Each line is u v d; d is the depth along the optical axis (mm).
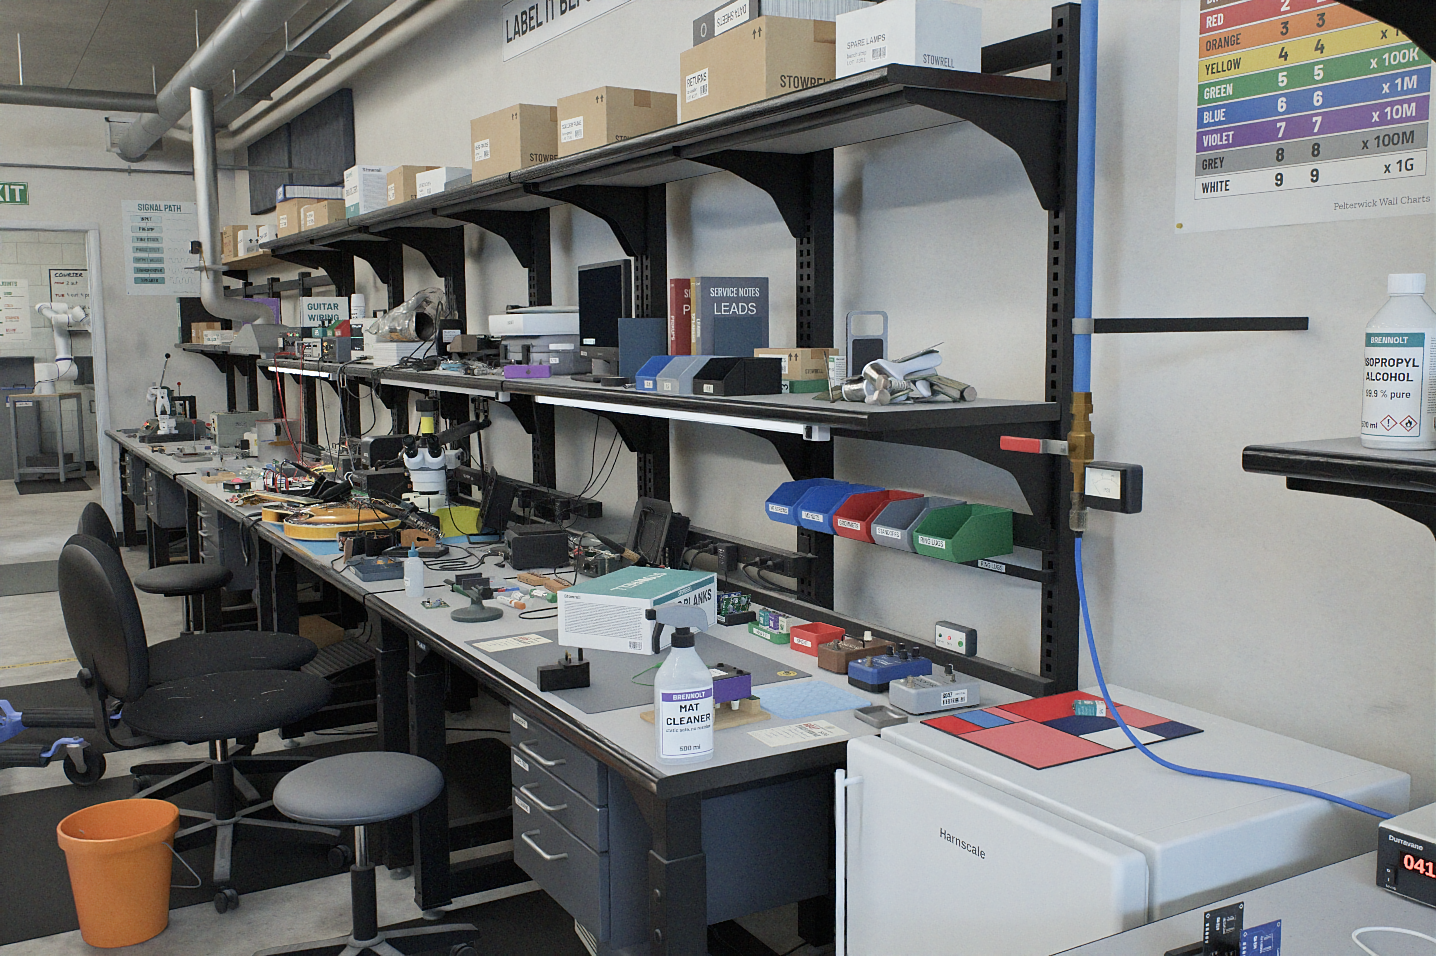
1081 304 1730
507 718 4846
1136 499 1676
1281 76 1961
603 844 2209
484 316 4942
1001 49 2286
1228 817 1606
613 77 3883
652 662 2522
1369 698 1903
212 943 3093
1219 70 2055
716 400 2408
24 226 8321
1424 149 1780
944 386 2217
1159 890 1529
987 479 2581
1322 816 1667
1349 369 1898
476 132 3618
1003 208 2494
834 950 3029
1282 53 1958
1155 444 2213
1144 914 1521
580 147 3137
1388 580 1866
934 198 2665
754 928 3143
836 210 2959
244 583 5362
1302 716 2001
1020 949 1641
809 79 2357
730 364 2604
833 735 2067
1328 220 1910
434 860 3180
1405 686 1854
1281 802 1655
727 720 2124
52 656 5835
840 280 2963
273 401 7639
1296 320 1935
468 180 3805
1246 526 2067
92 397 12765
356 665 5218
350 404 6180
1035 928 1615
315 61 6868
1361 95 1854
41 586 7416
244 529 5343
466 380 3562
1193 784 1722
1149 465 2227
